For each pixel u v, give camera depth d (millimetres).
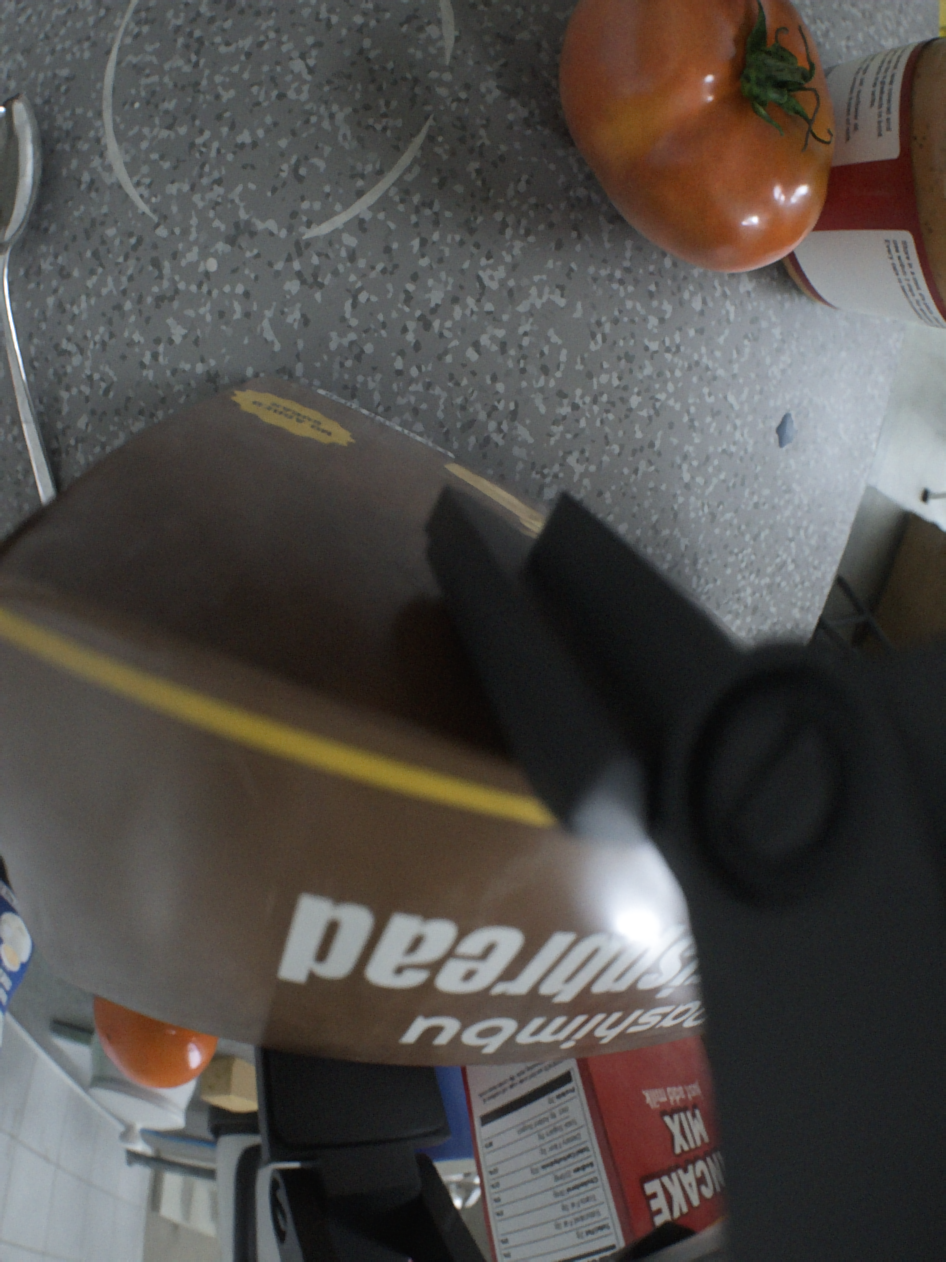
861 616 1260
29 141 69
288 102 93
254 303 117
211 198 100
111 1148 386
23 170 74
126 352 112
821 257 110
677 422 156
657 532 174
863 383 160
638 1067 165
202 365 121
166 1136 427
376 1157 54
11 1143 206
